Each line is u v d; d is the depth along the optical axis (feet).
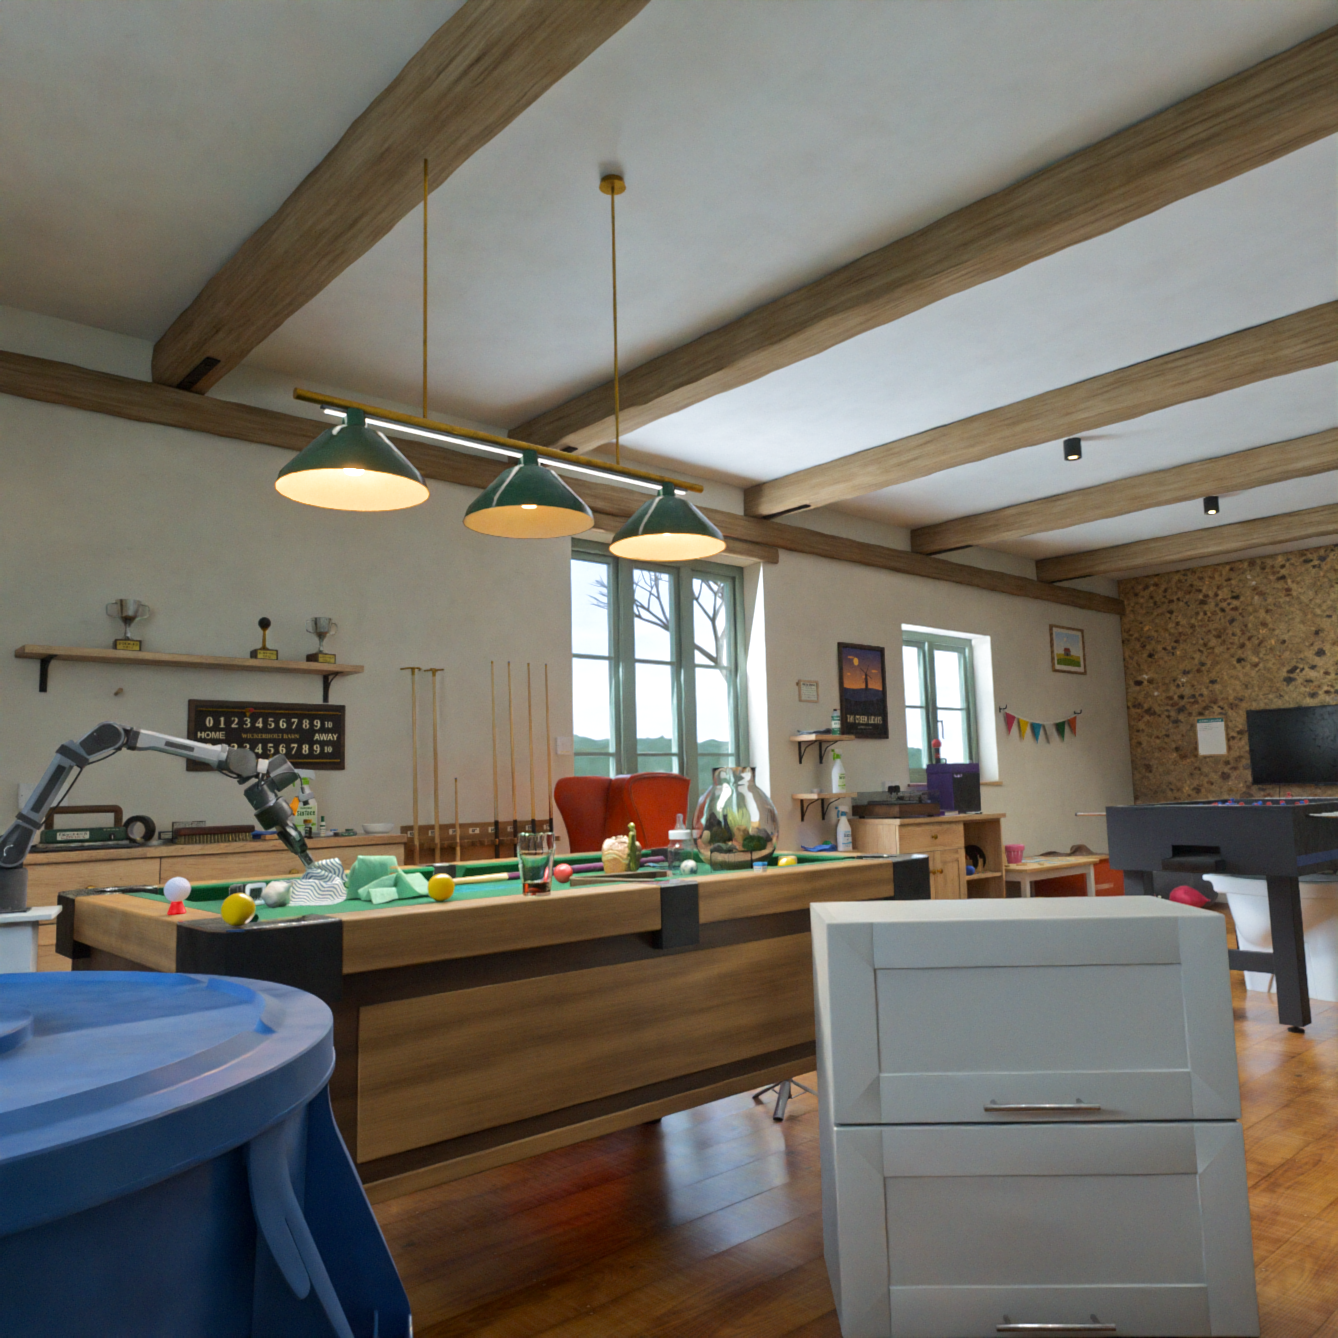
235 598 13.492
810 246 11.211
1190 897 25.333
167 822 12.672
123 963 6.740
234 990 3.035
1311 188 10.340
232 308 11.055
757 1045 7.683
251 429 13.639
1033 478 20.050
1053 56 8.359
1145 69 8.540
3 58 8.087
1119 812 15.339
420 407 15.583
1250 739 27.211
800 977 8.065
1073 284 12.223
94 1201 1.778
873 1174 6.477
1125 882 15.345
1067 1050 6.532
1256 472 18.382
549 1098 6.447
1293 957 13.653
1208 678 28.544
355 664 14.500
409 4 7.639
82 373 12.349
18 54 8.048
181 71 8.280
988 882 22.536
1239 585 28.063
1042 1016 6.561
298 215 9.700
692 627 19.686
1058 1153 6.446
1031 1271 6.395
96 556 12.448
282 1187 2.219
